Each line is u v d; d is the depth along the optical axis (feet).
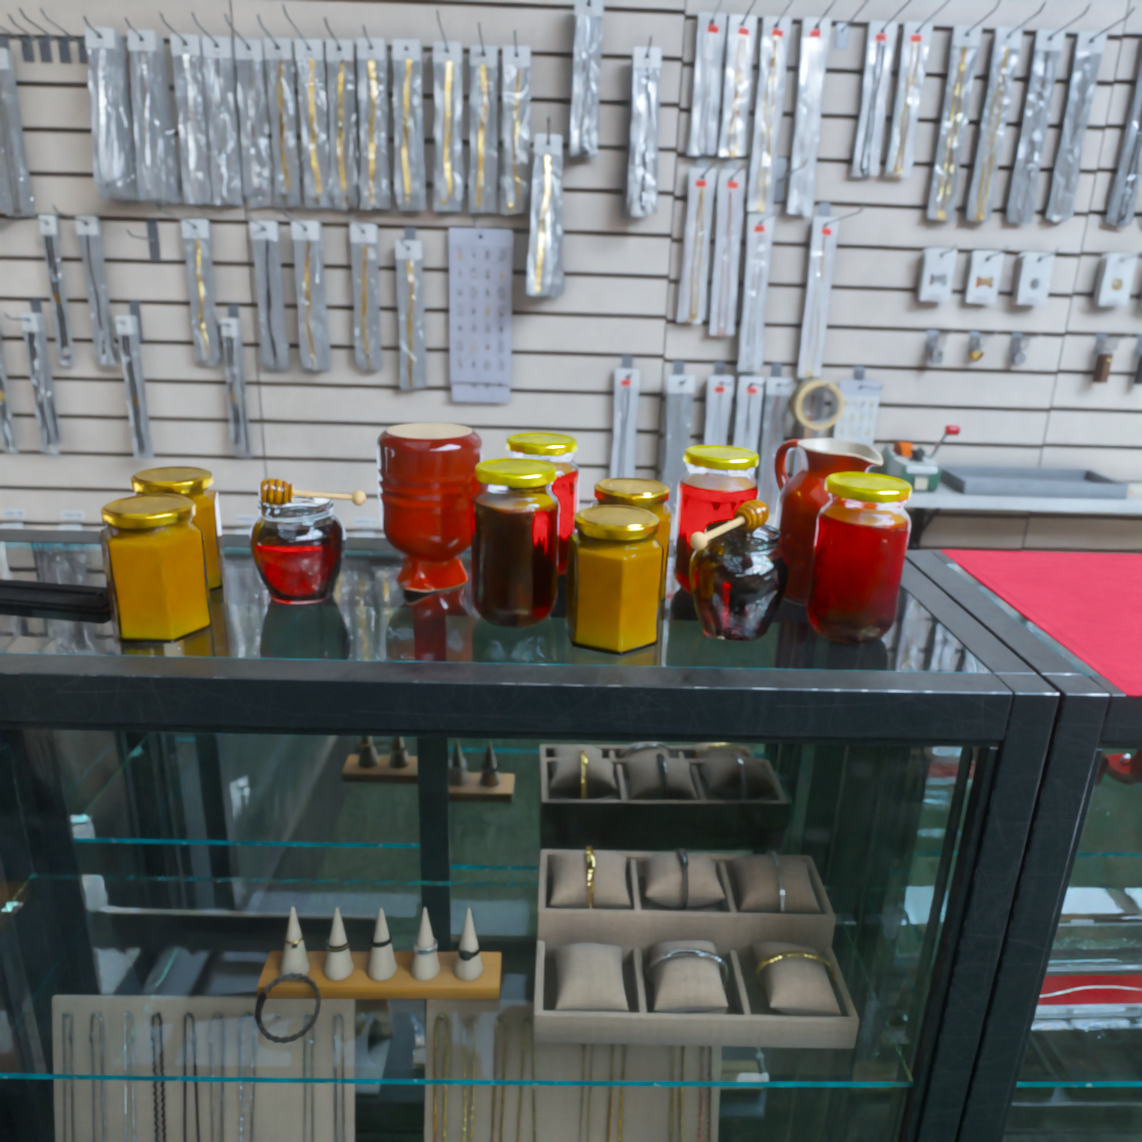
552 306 6.240
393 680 2.184
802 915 3.078
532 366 6.370
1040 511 6.786
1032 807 2.332
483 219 6.049
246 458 6.500
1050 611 2.754
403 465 2.603
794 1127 4.032
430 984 2.970
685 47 5.738
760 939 3.095
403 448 2.587
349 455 6.551
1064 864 2.391
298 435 6.496
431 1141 3.605
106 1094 3.548
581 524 2.309
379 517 6.706
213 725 2.211
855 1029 2.814
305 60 5.621
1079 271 6.227
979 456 6.640
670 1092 3.610
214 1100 3.562
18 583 2.640
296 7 5.623
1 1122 3.613
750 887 3.142
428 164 5.933
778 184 6.005
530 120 5.859
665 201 6.034
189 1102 3.563
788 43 5.671
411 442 2.587
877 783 3.241
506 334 6.219
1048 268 6.116
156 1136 3.555
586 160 5.943
